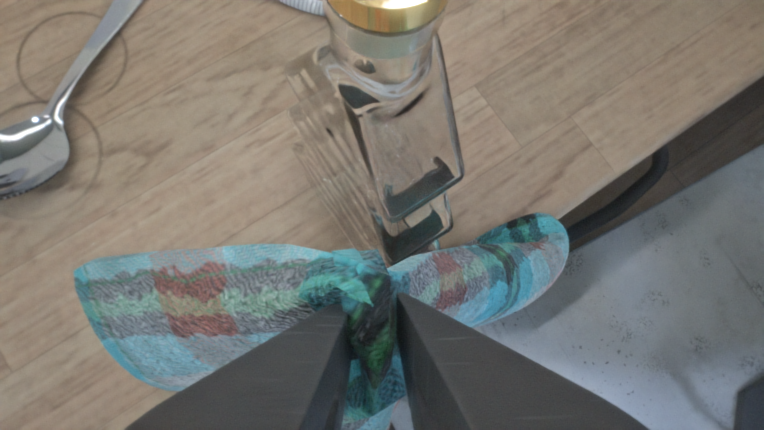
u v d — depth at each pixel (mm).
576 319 439
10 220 302
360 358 122
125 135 317
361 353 113
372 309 110
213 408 74
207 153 318
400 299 122
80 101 321
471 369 87
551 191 324
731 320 446
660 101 342
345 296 114
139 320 146
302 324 106
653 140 335
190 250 135
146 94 324
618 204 442
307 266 122
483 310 203
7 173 302
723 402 430
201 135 320
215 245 305
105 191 309
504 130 331
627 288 448
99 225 304
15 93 320
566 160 329
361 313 111
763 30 358
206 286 132
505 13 350
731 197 471
